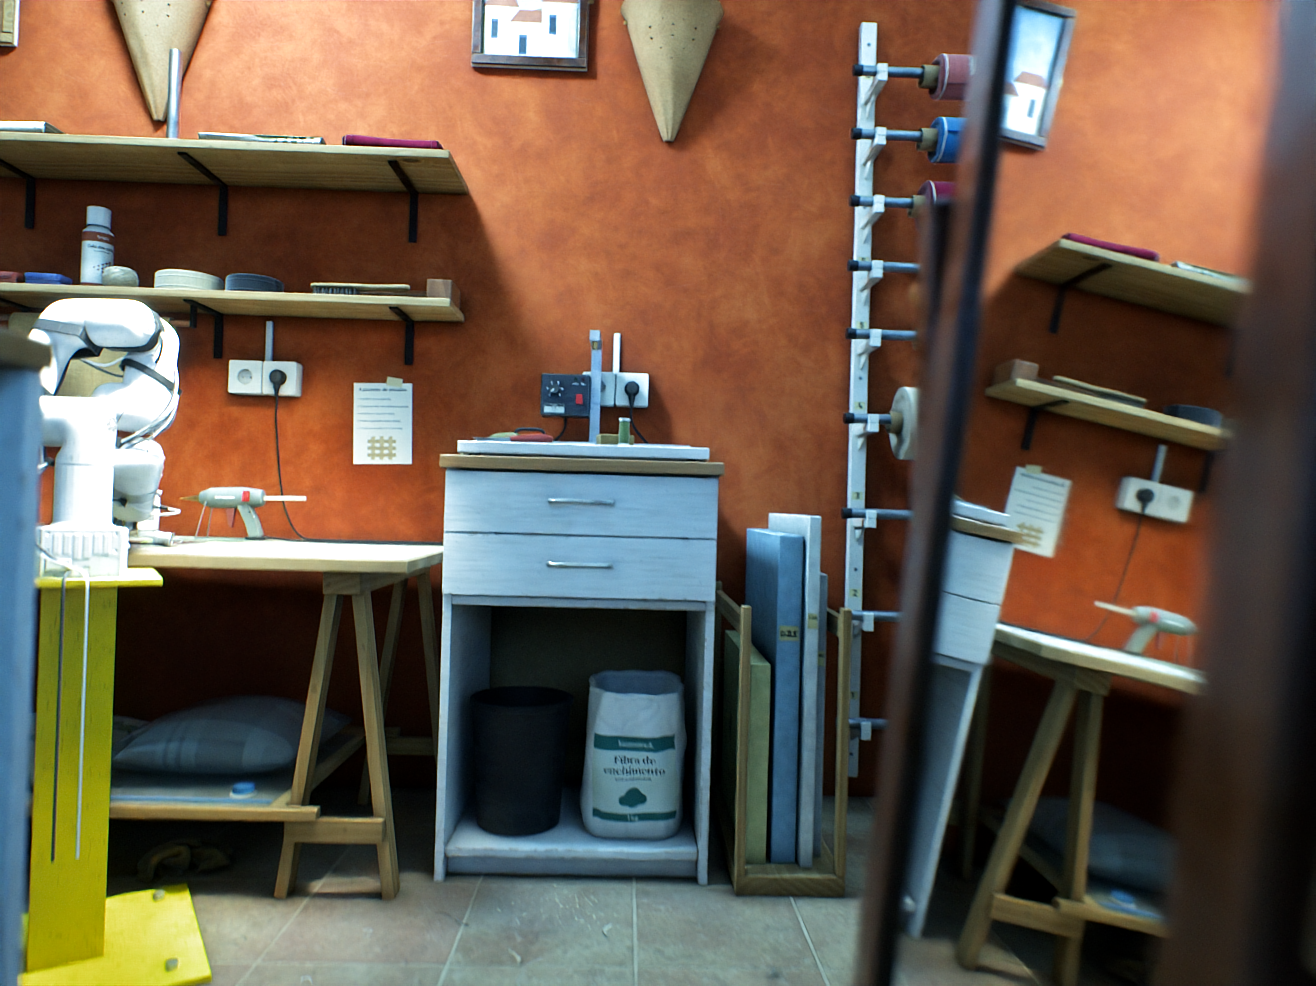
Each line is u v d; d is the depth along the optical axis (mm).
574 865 1777
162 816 1602
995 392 522
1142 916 323
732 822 1978
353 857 1833
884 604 2322
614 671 2053
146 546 1728
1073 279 443
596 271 2310
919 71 2189
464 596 1740
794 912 1641
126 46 2281
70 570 1318
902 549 2325
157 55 2219
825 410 2324
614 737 1804
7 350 593
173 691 2263
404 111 2301
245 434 2277
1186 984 283
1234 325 304
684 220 2319
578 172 2312
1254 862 263
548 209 2309
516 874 1772
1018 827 424
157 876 1716
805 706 1751
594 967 1428
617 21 2321
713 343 2317
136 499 1559
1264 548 274
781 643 1771
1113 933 339
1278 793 261
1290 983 260
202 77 2286
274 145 2041
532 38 2301
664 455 1749
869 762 2315
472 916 1588
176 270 2104
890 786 586
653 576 1730
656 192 2318
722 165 2324
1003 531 486
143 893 1615
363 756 2275
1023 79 544
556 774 1844
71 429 1379
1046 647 421
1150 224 380
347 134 2075
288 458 2280
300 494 2279
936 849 519
